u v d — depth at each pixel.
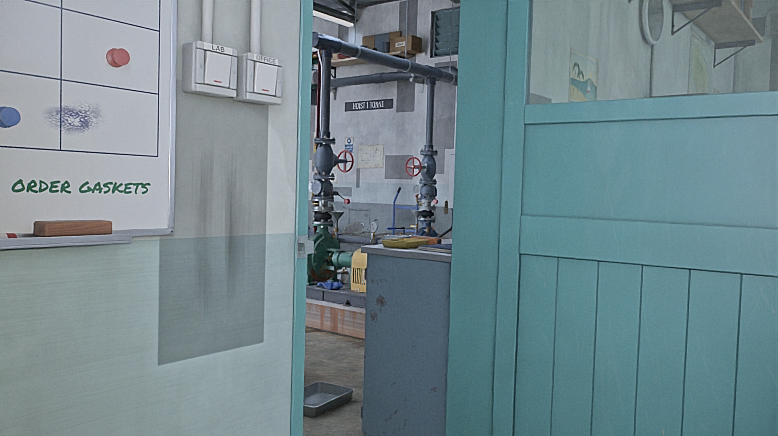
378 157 8.079
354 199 8.339
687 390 1.727
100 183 1.008
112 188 1.024
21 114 0.912
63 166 0.961
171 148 1.101
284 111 1.323
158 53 1.075
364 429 2.786
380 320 2.722
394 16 7.891
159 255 1.113
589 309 1.880
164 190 1.097
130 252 1.070
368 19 8.146
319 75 7.148
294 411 1.381
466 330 2.171
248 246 1.267
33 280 0.951
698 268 1.696
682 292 1.730
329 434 2.986
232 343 1.248
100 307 1.034
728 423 1.670
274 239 1.320
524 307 2.000
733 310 1.659
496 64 2.085
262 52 1.270
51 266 0.970
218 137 1.198
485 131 2.114
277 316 1.337
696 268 1.699
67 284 0.990
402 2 7.813
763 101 1.602
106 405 1.050
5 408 0.929
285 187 1.336
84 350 1.017
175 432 1.156
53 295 0.975
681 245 1.719
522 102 1.980
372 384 2.755
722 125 1.666
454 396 2.204
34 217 0.933
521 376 2.010
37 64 0.925
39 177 0.935
